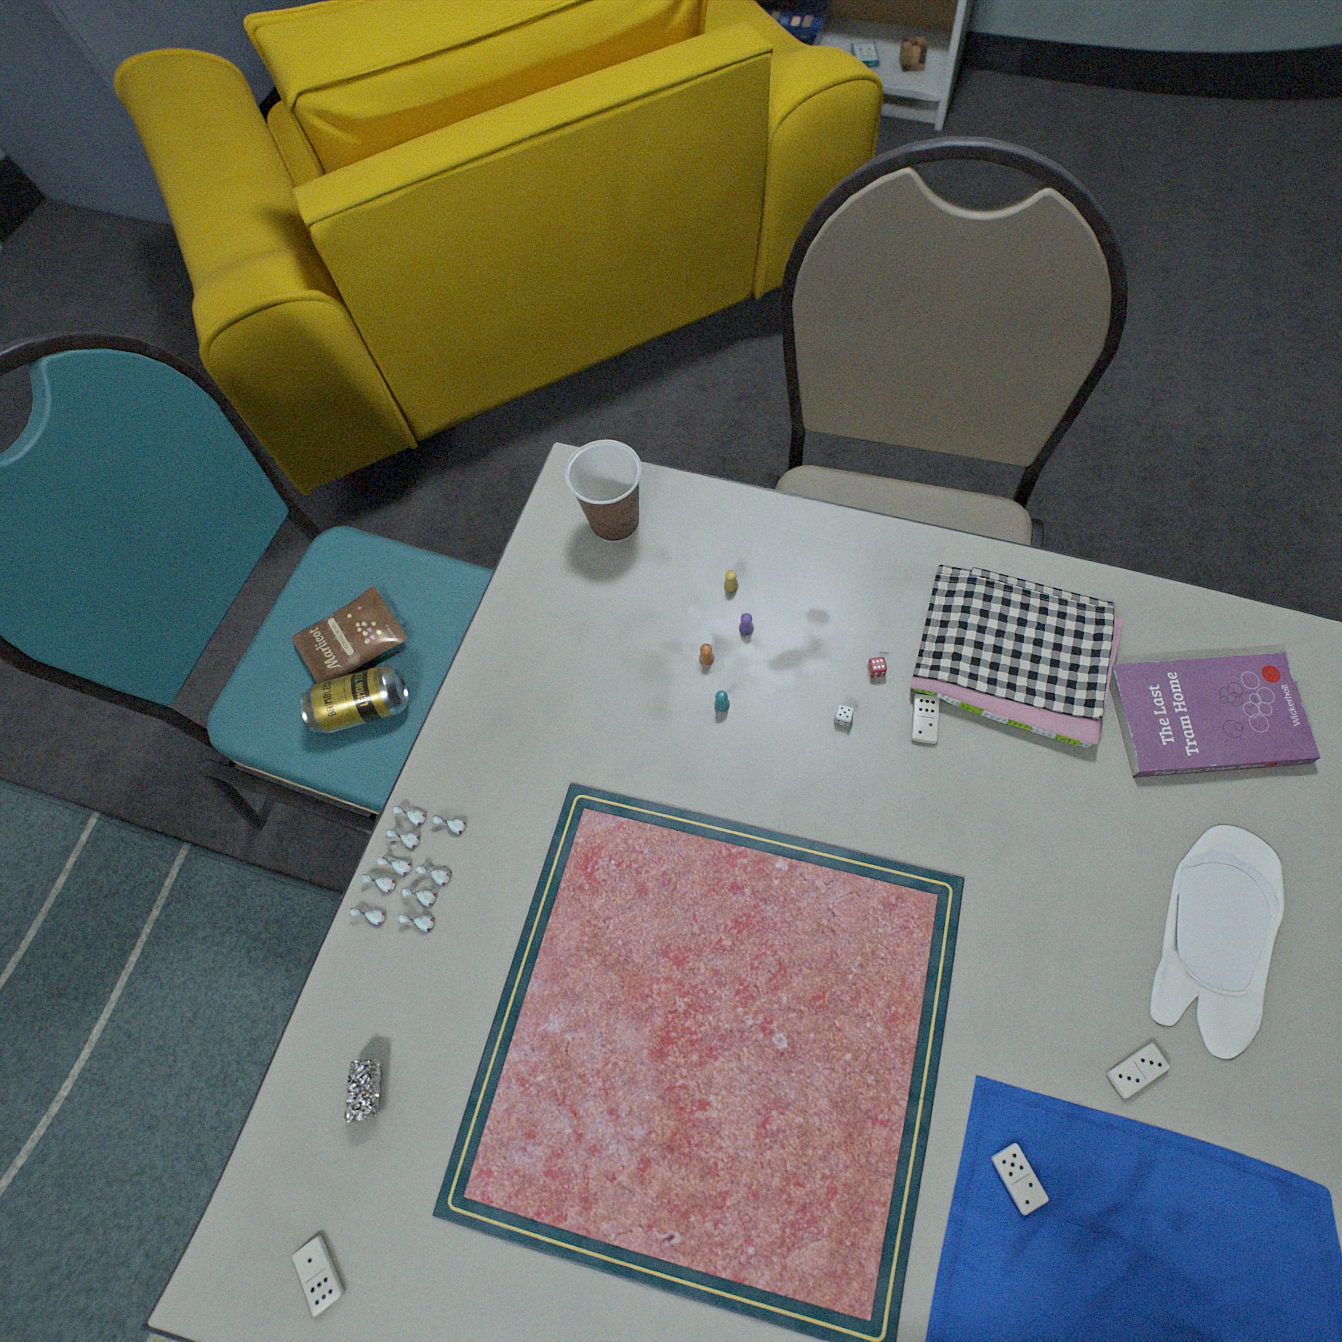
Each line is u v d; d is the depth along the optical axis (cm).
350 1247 70.3
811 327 115.7
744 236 175.0
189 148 165.3
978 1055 74.1
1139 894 78.9
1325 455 185.7
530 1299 68.2
